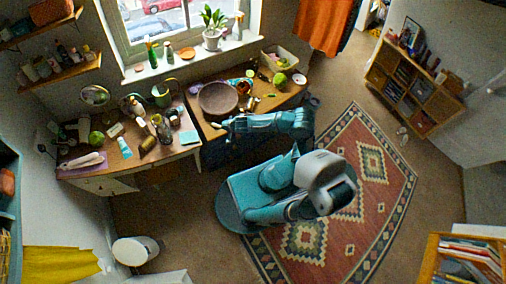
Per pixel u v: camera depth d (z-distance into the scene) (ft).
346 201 0.248
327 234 1.300
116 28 3.186
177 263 1.787
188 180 3.980
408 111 2.209
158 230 2.735
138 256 1.503
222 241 2.302
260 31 4.003
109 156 2.582
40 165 1.951
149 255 1.640
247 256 1.707
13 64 2.262
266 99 3.202
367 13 7.522
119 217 3.008
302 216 0.424
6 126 1.576
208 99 3.381
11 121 1.751
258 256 1.605
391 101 3.324
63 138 2.811
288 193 1.530
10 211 0.436
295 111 1.542
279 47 4.064
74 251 0.849
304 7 3.334
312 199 0.399
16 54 2.218
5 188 0.559
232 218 2.424
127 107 3.236
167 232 2.683
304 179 0.488
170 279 1.078
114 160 2.518
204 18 3.302
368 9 7.325
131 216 3.073
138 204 3.408
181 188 3.794
